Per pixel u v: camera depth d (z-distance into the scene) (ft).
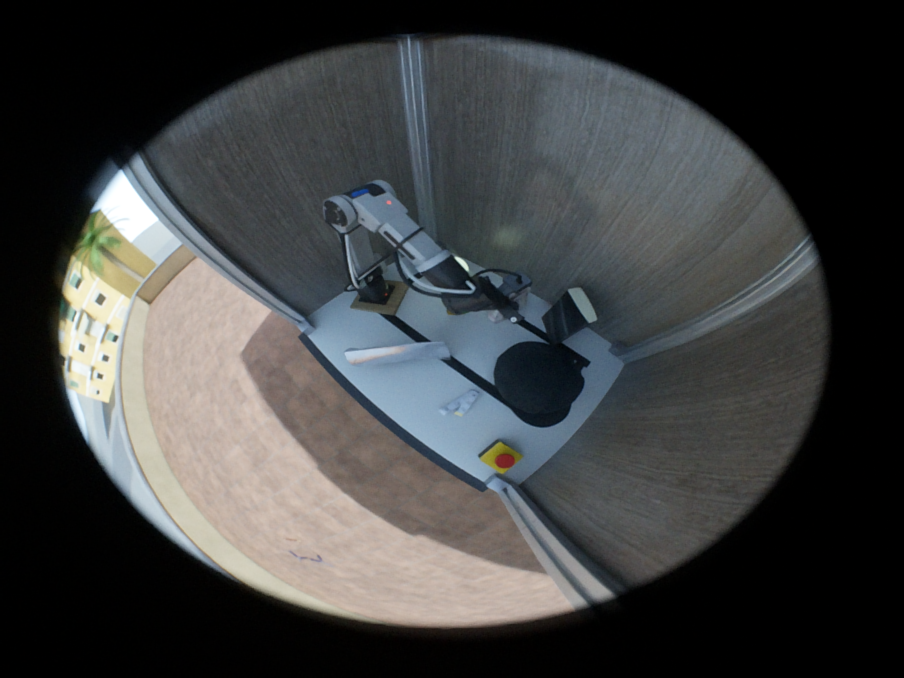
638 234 0.868
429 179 1.490
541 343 1.543
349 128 0.700
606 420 1.218
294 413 3.766
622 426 0.999
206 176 0.391
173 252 6.144
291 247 1.322
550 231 1.337
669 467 0.418
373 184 0.763
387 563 1.724
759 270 0.305
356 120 0.653
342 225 0.854
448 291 0.972
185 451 2.630
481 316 1.987
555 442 1.396
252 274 1.223
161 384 3.717
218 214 0.673
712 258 0.565
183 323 5.126
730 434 0.255
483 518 2.612
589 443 1.129
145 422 2.363
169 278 6.960
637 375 1.342
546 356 1.403
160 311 5.697
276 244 1.200
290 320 1.748
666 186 0.479
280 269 1.398
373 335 1.910
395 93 0.501
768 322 0.282
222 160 0.376
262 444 3.302
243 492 2.425
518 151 0.853
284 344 4.608
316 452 3.350
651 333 1.337
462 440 1.449
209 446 2.979
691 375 0.752
